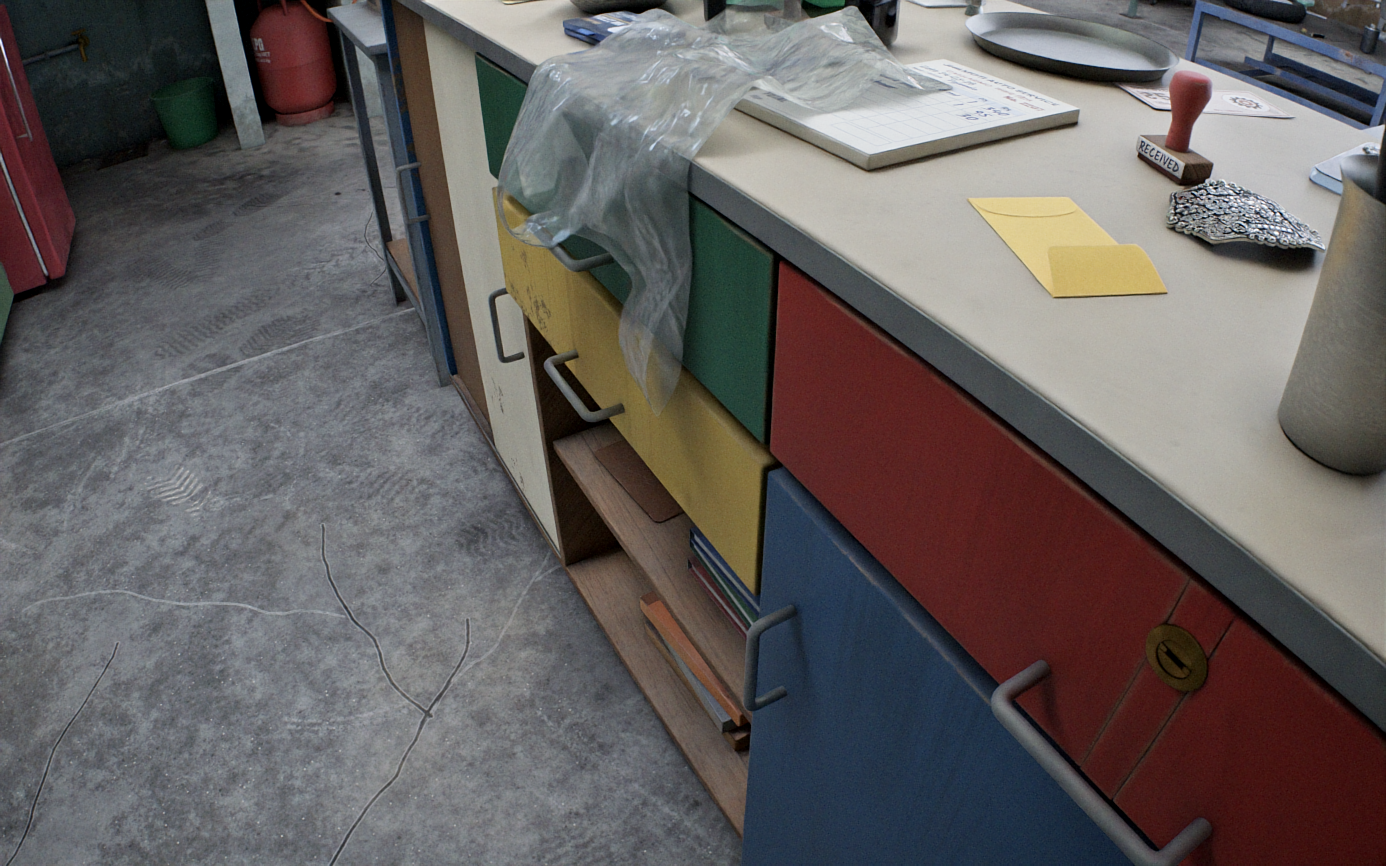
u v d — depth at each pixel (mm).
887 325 397
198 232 2540
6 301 2066
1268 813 275
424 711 1225
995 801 443
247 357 1964
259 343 2011
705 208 519
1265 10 3423
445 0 925
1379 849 232
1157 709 317
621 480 1101
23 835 1008
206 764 1134
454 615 1369
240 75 2957
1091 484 314
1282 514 268
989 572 391
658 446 725
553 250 686
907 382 402
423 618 1363
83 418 1787
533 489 1356
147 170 3039
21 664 1248
